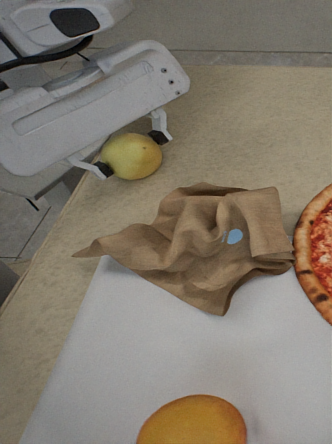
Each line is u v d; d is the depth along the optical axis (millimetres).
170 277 396
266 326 366
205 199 410
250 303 382
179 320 371
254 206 389
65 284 400
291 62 1957
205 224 386
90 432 311
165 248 375
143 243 360
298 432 309
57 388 332
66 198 901
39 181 661
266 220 390
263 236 375
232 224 392
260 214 388
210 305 373
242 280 373
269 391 329
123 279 401
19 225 1301
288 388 330
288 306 380
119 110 431
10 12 334
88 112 413
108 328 366
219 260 414
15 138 381
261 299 385
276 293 389
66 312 380
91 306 381
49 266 415
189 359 347
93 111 416
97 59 406
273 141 548
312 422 313
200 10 1779
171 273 400
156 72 445
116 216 460
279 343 355
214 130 566
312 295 375
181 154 531
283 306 380
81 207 470
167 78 454
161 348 353
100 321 371
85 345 356
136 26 1854
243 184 492
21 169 391
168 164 518
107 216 460
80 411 321
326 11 1756
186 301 381
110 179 501
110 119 428
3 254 1225
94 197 481
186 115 591
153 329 365
